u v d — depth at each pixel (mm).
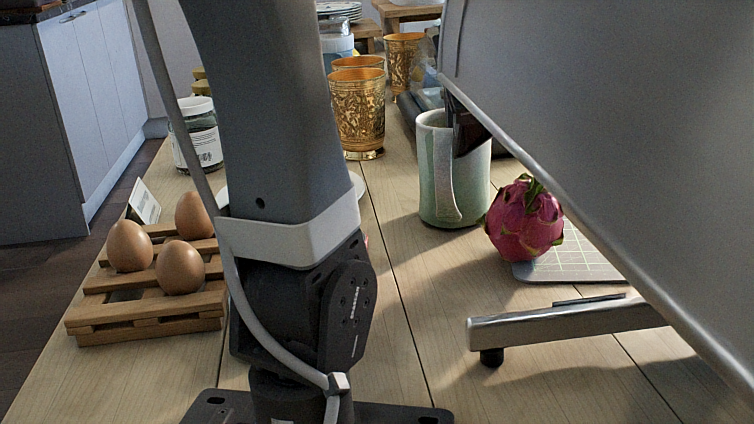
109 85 3144
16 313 2167
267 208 354
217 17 310
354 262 381
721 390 465
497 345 499
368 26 1757
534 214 579
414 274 646
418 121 712
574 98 210
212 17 311
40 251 2593
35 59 2400
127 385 517
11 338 2030
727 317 138
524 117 254
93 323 559
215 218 366
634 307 501
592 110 198
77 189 2618
